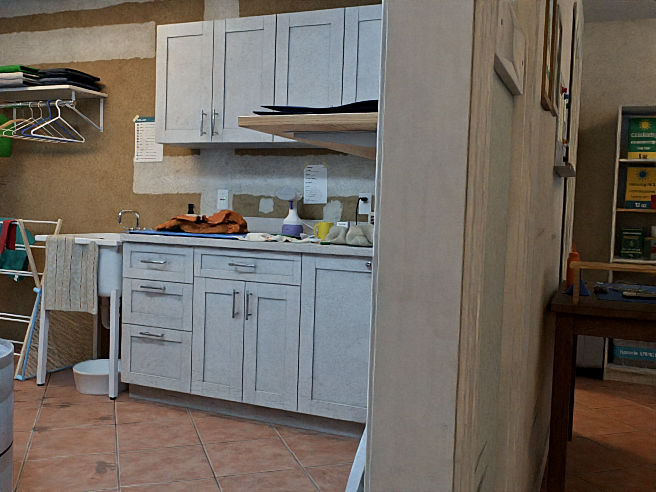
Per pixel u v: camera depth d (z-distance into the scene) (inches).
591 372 173.30
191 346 127.91
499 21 36.81
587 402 145.37
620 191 176.23
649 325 86.37
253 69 131.39
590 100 179.05
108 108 162.23
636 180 167.80
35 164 172.52
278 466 103.98
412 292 35.19
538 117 52.74
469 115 33.83
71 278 137.90
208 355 126.75
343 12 123.00
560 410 90.45
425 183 34.68
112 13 160.63
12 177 175.98
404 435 35.67
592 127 179.10
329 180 139.46
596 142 178.85
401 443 35.76
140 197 159.37
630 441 121.07
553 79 79.15
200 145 143.57
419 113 34.67
